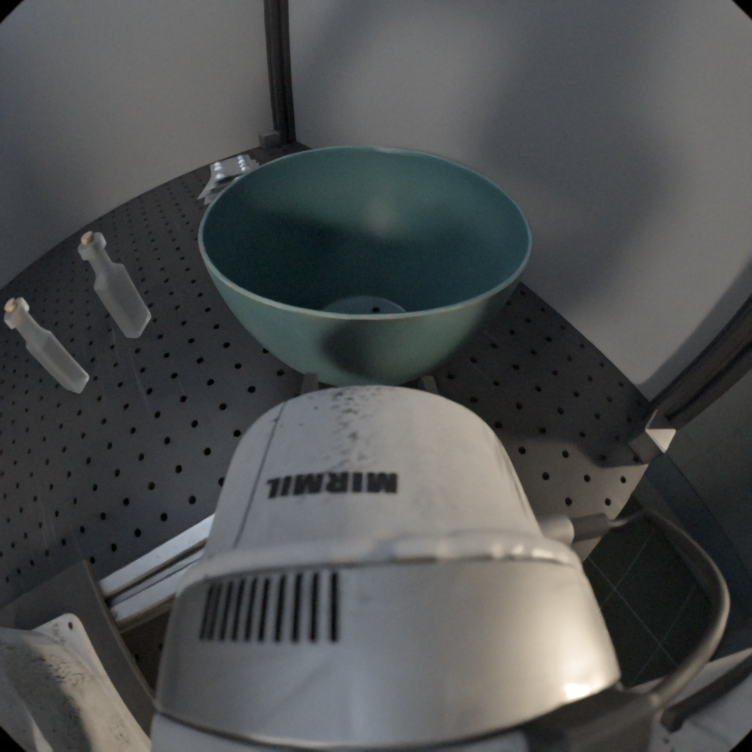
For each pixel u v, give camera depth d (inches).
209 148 17.97
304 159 8.63
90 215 15.35
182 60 12.03
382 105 12.83
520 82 7.63
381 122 13.59
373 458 2.44
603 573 36.56
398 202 10.08
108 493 7.58
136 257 13.21
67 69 7.39
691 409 7.43
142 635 5.60
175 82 12.94
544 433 9.23
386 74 11.39
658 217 6.81
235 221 7.90
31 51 4.45
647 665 26.90
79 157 12.18
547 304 12.12
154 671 5.09
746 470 23.53
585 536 2.90
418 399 3.18
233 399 9.48
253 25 12.57
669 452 34.49
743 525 24.41
